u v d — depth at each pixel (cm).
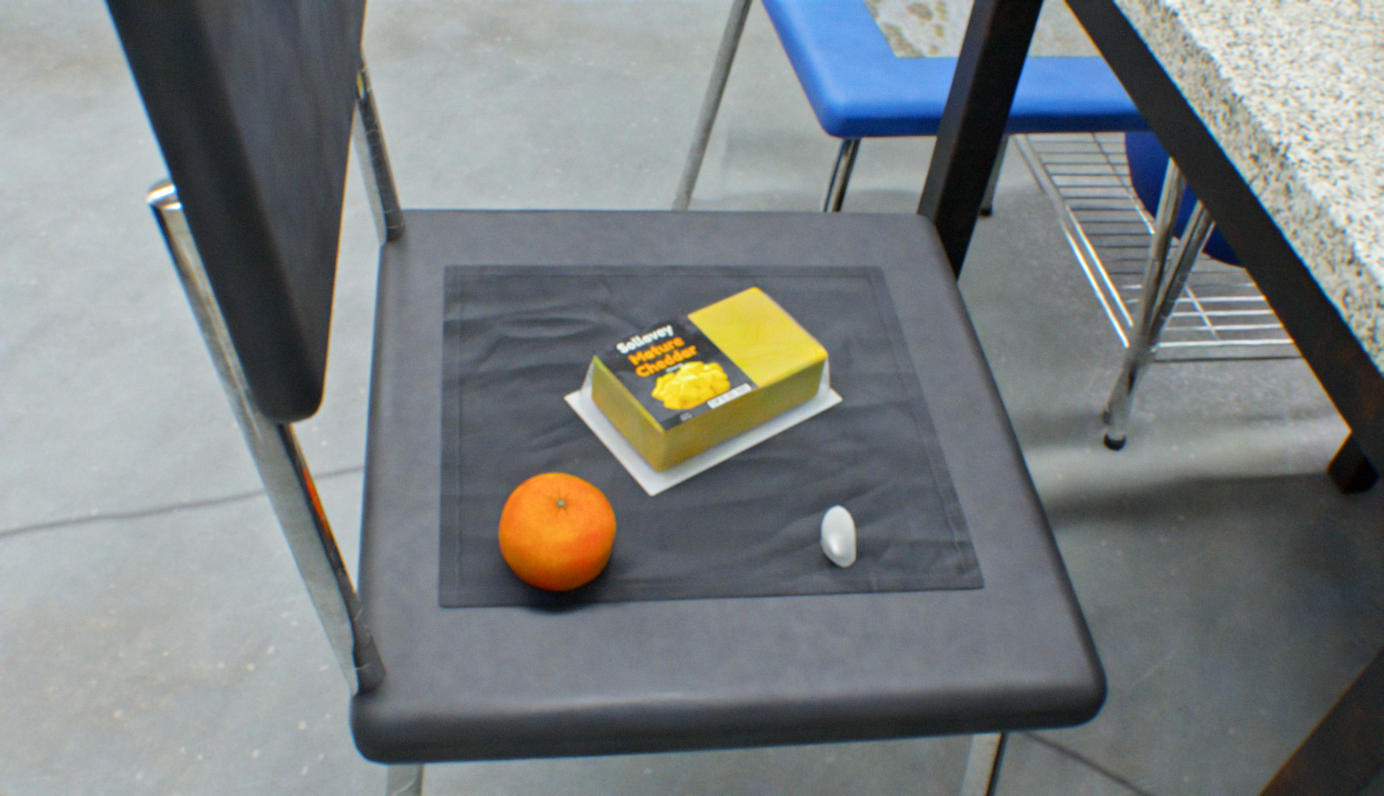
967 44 101.0
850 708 69.4
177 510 130.4
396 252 90.2
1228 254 154.8
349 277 156.8
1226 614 135.2
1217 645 132.2
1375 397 58.9
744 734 69.1
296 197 49.3
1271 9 68.1
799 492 78.7
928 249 96.4
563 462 78.4
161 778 110.5
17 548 125.0
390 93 184.3
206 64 39.6
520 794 113.4
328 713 116.7
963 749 121.0
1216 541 142.1
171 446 136.0
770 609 72.7
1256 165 60.5
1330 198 56.0
